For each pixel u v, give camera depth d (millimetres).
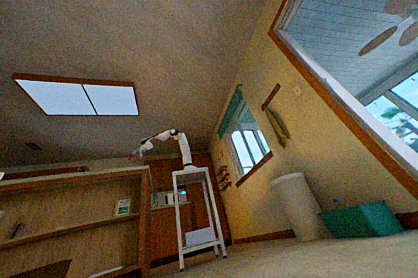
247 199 2661
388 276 411
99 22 1850
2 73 2118
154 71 2438
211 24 2079
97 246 1388
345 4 2266
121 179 1705
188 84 2756
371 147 1089
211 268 1061
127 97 2606
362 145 1144
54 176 1418
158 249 2831
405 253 560
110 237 1436
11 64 2052
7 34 1828
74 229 1360
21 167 3658
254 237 2503
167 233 2988
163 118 3326
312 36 2524
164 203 3402
